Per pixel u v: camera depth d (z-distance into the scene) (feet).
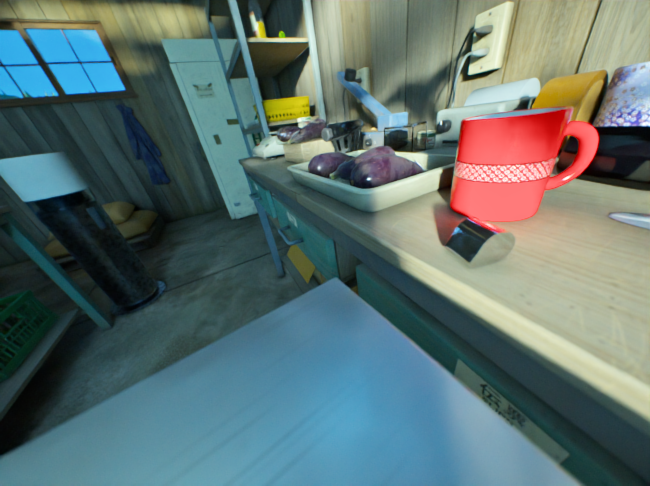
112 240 4.125
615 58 1.307
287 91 5.663
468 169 0.687
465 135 0.670
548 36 1.502
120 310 4.532
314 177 1.134
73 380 3.309
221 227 8.144
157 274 5.750
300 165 1.587
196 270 5.656
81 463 0.267
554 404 0.424
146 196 8.801
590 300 0.401
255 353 0.367
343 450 0.244
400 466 0.227
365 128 3.500
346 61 3.350
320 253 1.411
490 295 0.442
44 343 3.186
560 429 0.430
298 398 0.297
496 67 1.734
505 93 1.311
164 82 7.824
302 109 4.210
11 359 2.816
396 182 0.842
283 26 4.699
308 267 3.567
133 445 0.276
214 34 4.990
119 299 4.426
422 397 0.279
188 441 0.272
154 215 8.666
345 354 0.344
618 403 0.305
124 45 7.067
